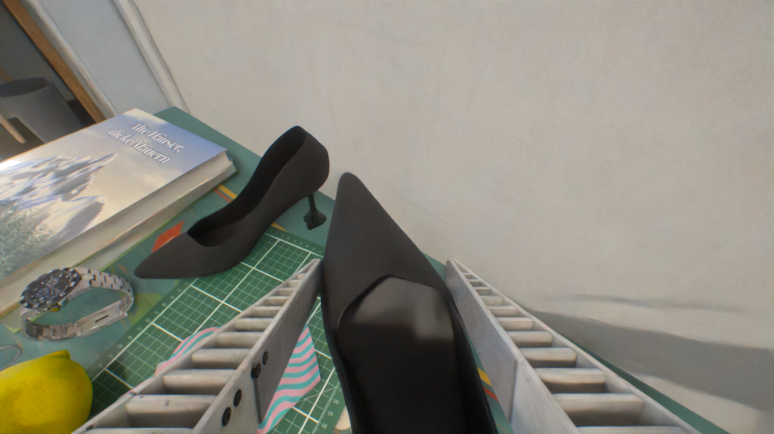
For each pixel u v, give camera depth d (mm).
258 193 376
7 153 1525
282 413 253
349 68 374
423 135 364
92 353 294
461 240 435
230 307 326
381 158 438
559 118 260
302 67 428
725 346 288
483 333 103
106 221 344
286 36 410
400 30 303
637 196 258
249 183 360
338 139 475
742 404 313
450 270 154
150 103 1522
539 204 322
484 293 124
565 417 60
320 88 430
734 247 237
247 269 359
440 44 286
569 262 342
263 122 596
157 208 389
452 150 351
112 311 320
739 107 192
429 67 307
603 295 340
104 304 329
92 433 57
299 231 406
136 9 641
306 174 325
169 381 73
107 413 61
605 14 204
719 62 186
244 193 369
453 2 258
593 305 357
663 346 330
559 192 300
